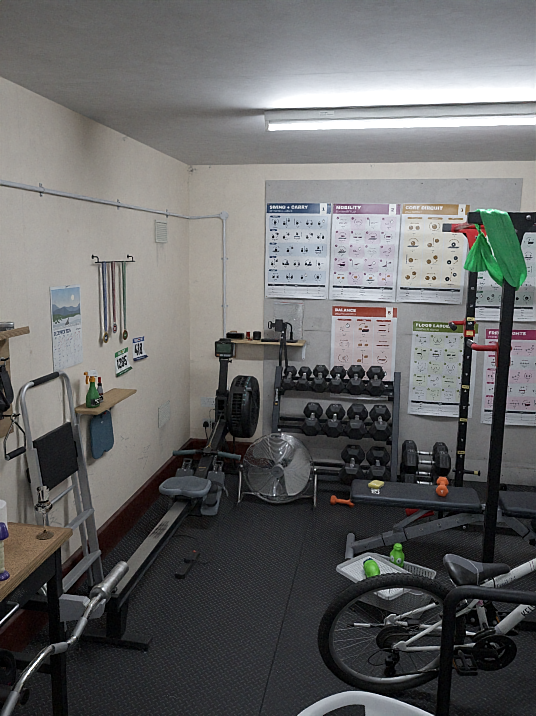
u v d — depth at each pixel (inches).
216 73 92.53
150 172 160.14
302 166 185.39
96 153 129.28
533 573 135.73
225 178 190.34
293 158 175.05
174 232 181.13
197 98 107.84
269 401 198.61
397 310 186.36
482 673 103.04
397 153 163.74
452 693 98.24
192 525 157.04
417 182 179.44
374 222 182.91
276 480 171.10
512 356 181.68
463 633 93.94
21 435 105.98
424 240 180.99
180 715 92.75
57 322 116.05
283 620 117.15
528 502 132.45
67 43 80.01
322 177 184.80
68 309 119.98
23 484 107.26
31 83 99.62
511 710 94.75
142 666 103.55
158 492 173.59
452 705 95.62
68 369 121.40
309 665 104.41
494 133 135.02
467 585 86.42
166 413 179.78
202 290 197.46
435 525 137.74
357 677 96.85
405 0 64.91
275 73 92.09
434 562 139.95
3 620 65.30
